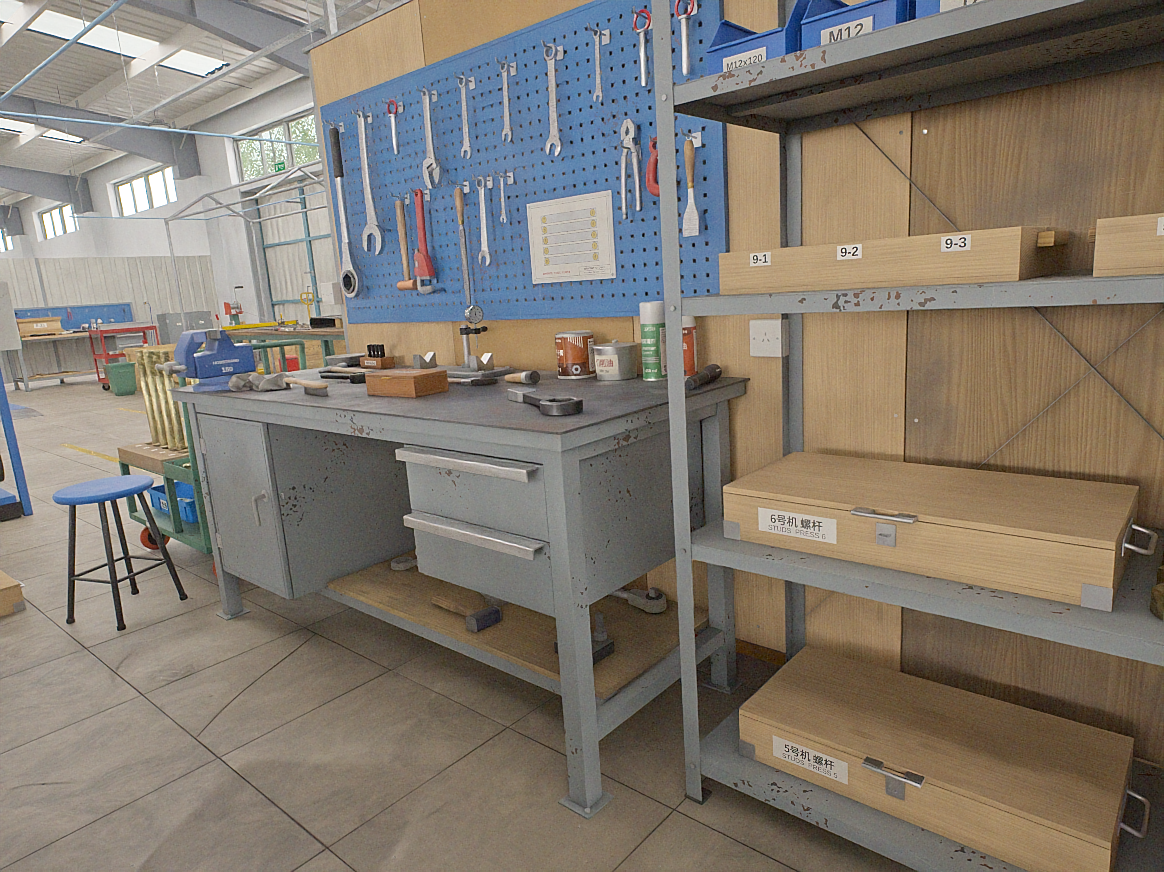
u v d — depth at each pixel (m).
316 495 2.361
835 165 1.623
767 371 1.823
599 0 1.908
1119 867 1.218
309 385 2.088
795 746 1.463
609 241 2.030
